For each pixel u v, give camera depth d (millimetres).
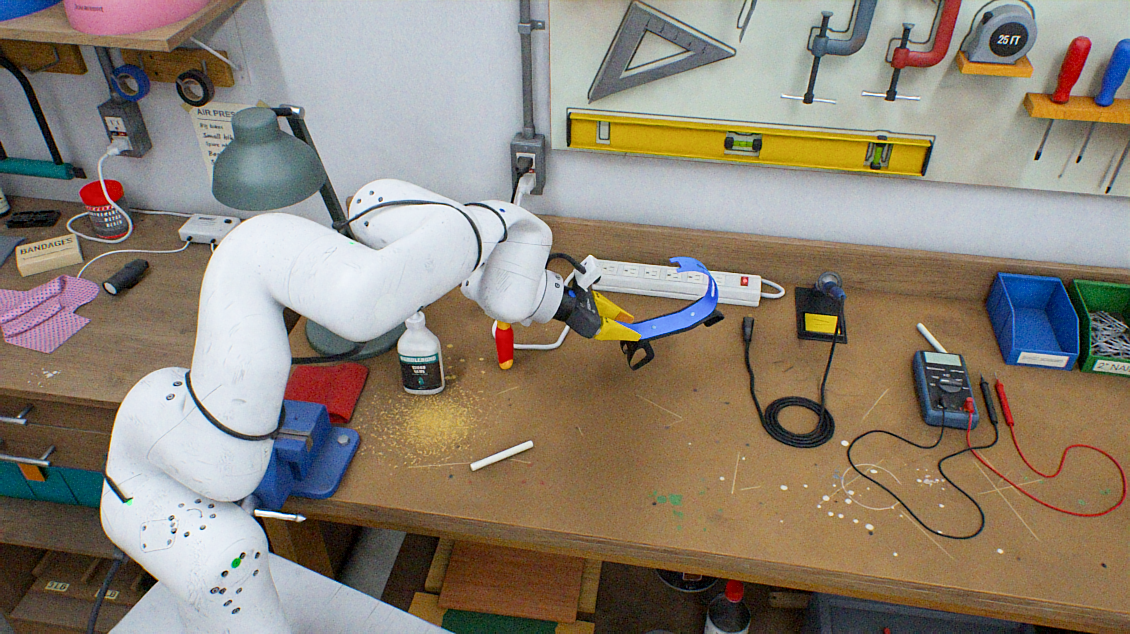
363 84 1576
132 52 1593
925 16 1325
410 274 801
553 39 1445
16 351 1488
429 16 1475
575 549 1307
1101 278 1536
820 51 1347
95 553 1764
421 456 1307
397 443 1328
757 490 1260
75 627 1984
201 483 801
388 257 781
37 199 1869
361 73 1563
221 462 796
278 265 793
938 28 1312
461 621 1851
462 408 1386
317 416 1272
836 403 1399
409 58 1529
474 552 1972
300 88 1603
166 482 868
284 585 1137
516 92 1536
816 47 1346
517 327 1544
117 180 1811
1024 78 1359
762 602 1912
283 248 795
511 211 1051
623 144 1529
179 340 1512
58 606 2023
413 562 1988
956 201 1527
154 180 1795
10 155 1817
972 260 1556
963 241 1574
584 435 1342
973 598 1146
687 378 1443
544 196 1661
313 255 782
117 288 1586
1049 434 1349
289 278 787
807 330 1523
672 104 1481
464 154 1633
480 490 1257
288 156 1147
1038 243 1552
